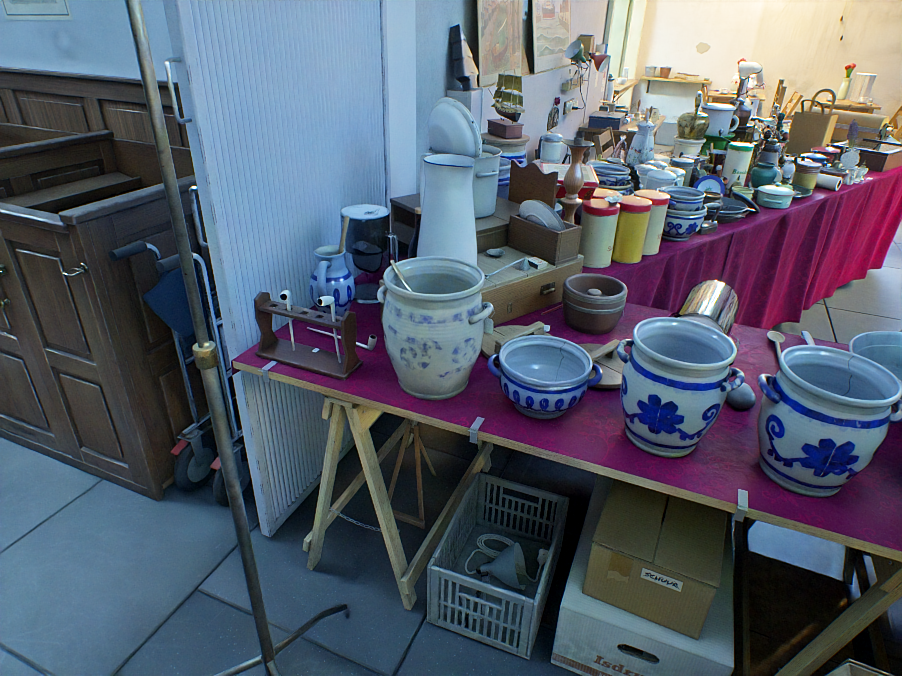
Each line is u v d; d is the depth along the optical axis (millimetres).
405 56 2139
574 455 1163
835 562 1895
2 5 2518
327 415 1450
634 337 1117
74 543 1879
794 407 1016
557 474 2223
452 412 1277
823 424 985
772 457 1084
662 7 7400
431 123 1734
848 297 3743
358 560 1851
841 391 1120
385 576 1801
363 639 1619
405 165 2319
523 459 2292
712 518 1463
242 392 1623
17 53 2608
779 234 2767
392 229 2053
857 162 3211
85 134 2466
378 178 2046
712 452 1182
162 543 1888
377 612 1693
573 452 1171
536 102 3488
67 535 1906
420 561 1702
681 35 7450
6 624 1629
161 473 2033
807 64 7074
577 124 4651
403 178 2327
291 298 1728
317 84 1633
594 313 1554
